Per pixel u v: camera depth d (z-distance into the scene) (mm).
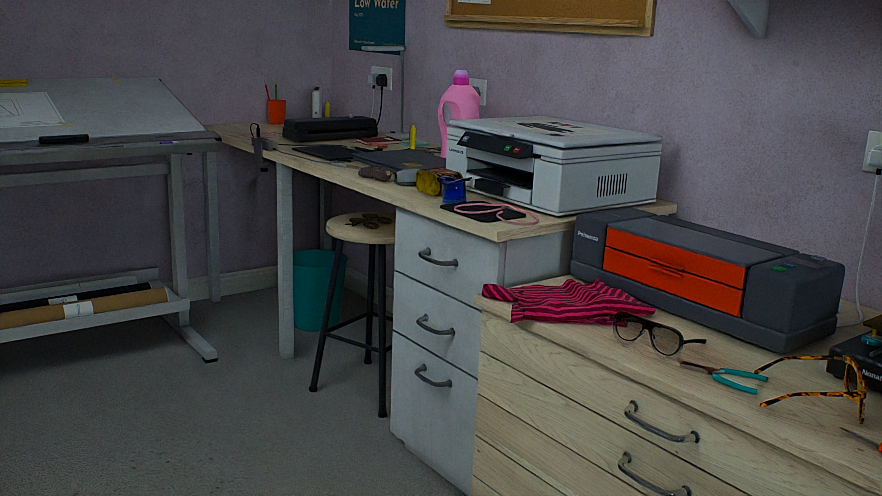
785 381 1312
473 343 1872
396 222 2074
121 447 2195
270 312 3259
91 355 2775
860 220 1708
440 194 2052
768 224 1889
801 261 1473
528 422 1608
